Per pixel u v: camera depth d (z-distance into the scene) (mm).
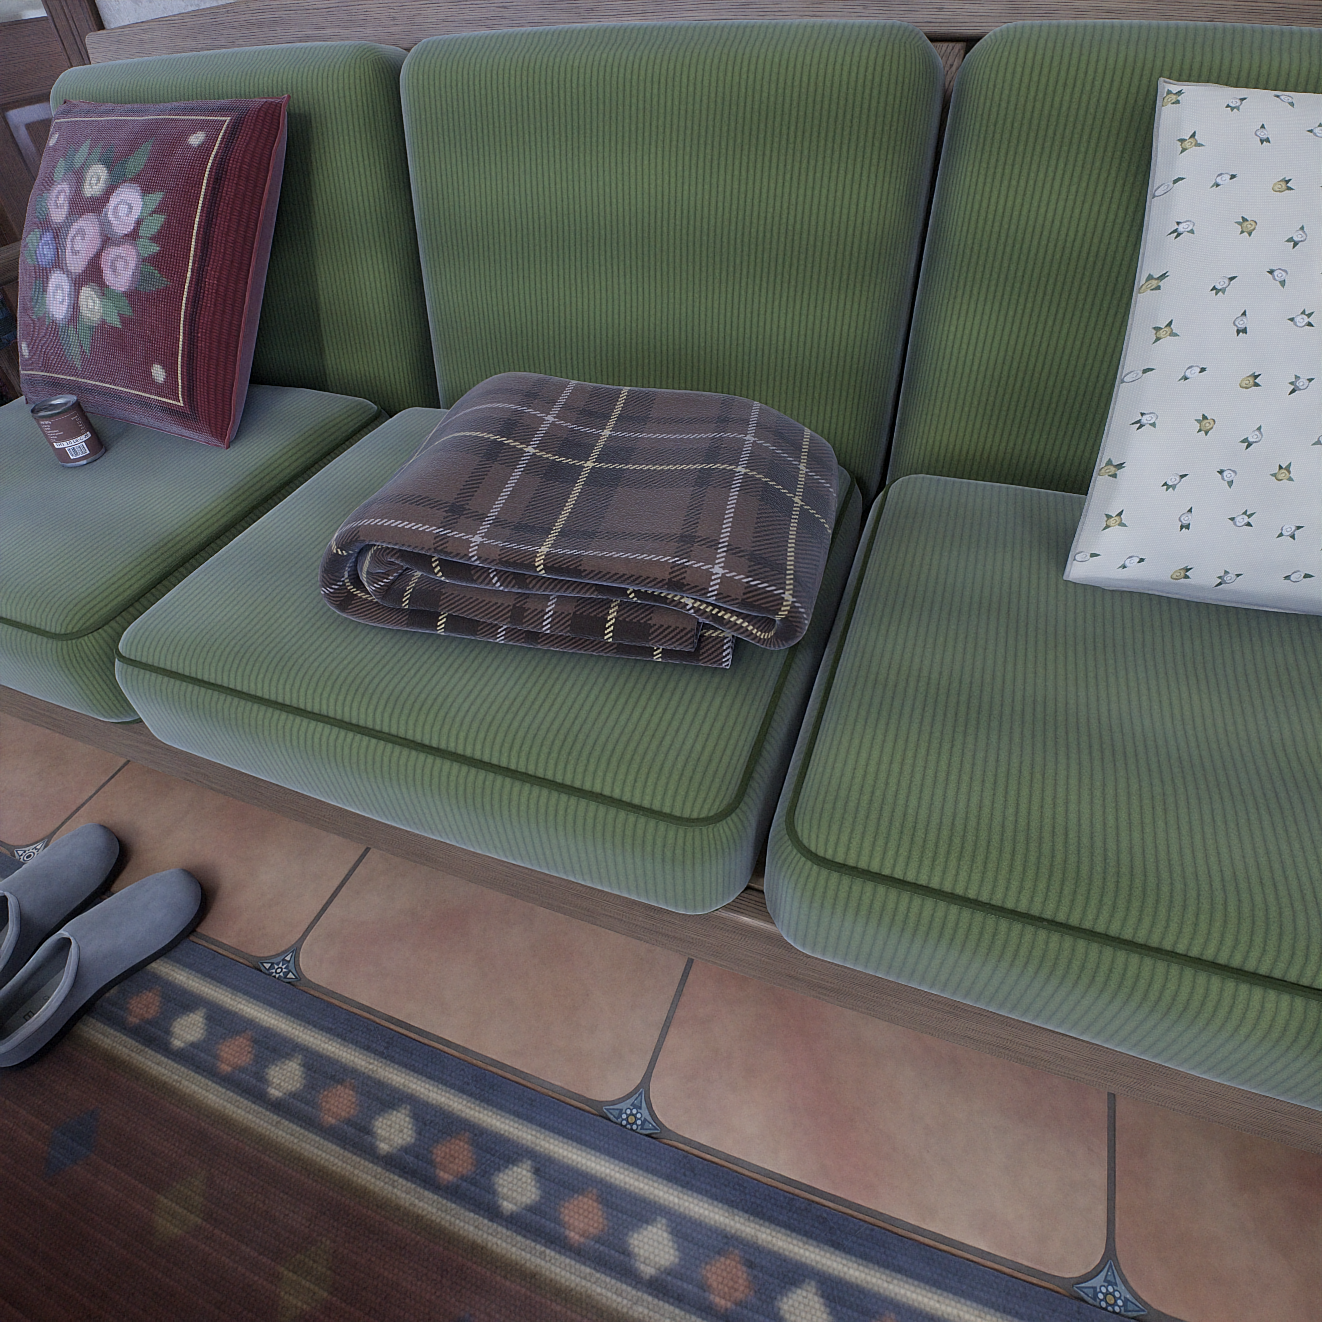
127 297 891
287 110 925
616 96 783
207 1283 678
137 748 867
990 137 700
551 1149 753
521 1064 819
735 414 717
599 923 719
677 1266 678
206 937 943
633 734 568
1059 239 714
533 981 885
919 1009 613
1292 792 501
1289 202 538
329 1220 714
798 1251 681
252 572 734
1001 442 824
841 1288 659
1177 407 583
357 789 637
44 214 926
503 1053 828
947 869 484
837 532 775
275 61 923
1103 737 537
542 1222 707
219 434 930
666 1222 703
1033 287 742
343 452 976
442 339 1006
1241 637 608
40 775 1146
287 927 947
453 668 626
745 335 862
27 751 1184
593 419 730
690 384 917
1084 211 696
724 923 633
